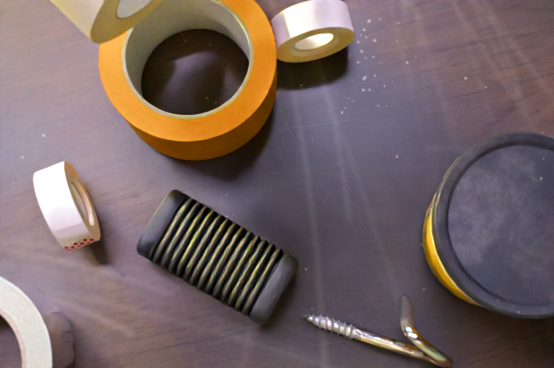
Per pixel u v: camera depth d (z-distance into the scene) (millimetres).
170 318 463
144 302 465
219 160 481
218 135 432
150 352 460
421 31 496
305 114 486
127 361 459
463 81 490
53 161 481
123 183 478
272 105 484
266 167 480
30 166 480
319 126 485
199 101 488
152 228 440
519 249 394
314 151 482
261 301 432
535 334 461
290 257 441
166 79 491
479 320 463
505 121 485
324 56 491
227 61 493
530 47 494
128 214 475
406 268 468
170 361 459
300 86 490
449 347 460
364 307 464
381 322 463
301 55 481
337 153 482
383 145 482
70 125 485
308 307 464
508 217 397
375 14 498
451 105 487
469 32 496
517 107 487
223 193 477
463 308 464
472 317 463
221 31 491
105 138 484
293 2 500
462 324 462
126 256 470
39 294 446
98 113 487
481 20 497
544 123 485
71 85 490
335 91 489
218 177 479
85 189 472
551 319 463
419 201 476
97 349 460
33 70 492
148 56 492
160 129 433
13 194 477
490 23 497
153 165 480
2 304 417
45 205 422
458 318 463
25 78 491
